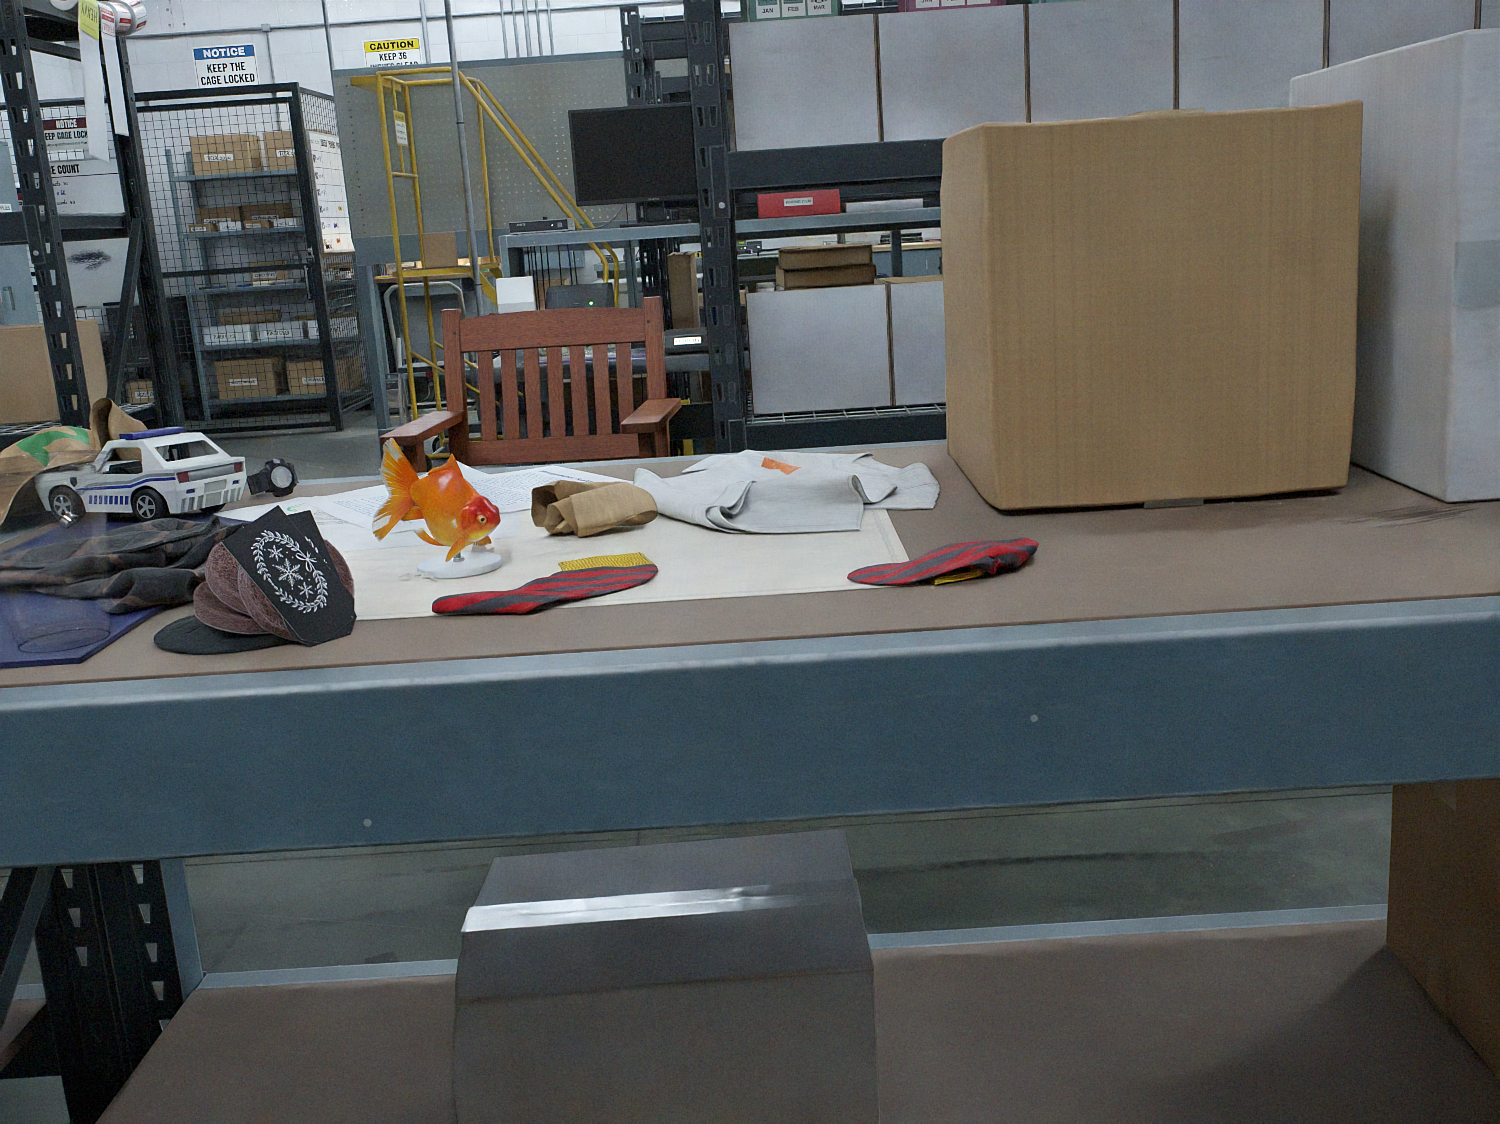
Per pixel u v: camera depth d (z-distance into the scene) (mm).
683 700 856
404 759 863
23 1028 1650
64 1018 1730
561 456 3742
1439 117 1094
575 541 1194
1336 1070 1413
